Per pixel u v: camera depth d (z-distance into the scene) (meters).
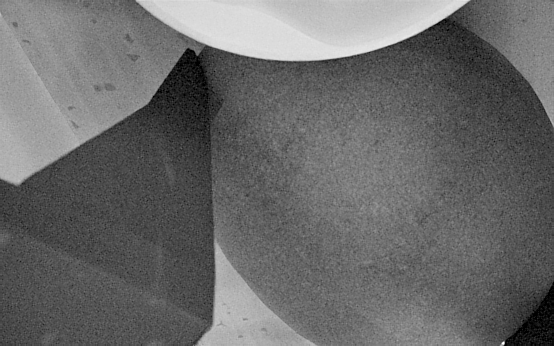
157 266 0.100
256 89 0.160
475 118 0.163
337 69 0.160
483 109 0.165
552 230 0.173
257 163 0.160
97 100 0.213
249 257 0.169
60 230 0.095
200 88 0.156
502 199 0.164
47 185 0.098
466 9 0.197
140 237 0.100
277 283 0.169
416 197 0.159
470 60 0.169
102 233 0.098
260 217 0.163
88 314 0.098
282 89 0.159
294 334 0.303
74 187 0.101
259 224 0.163
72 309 0.098
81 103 0.214
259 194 0.161
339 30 0.136
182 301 0.099
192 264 0.103
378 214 0.158
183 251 0.104
